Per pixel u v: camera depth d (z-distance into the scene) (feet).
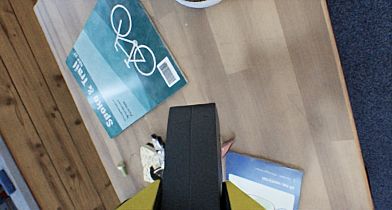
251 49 0.870
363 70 2.638
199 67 1.032
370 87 2.656
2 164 2.722
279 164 0.963
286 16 0.764
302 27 0.748
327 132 0.817
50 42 1.708
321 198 0.917
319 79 0.773
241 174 1.082
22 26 3.046
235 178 1.112
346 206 0.870
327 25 0.709
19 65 2.940
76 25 1.448
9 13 2.949
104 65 1.398
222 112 1.045
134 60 1.231
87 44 1.423
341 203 0.877
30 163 2.846
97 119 1.702
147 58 1.172
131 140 1.541
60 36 1.600
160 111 1.278
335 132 0.802
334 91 0.760
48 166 2.999
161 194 0.410
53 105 3.184
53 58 3.296
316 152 0.865
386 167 2.842
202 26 0.953
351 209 0.863
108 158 1.815
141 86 1.271
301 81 0.808
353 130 0.771
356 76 2.697
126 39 1.211
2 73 2.780
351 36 2.592
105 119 1.606
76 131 3.374
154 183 0.421
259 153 1.009
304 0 0.719
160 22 1.067
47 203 2.913
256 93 0.921
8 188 2.717
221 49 0.940
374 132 2.788
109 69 1.383
